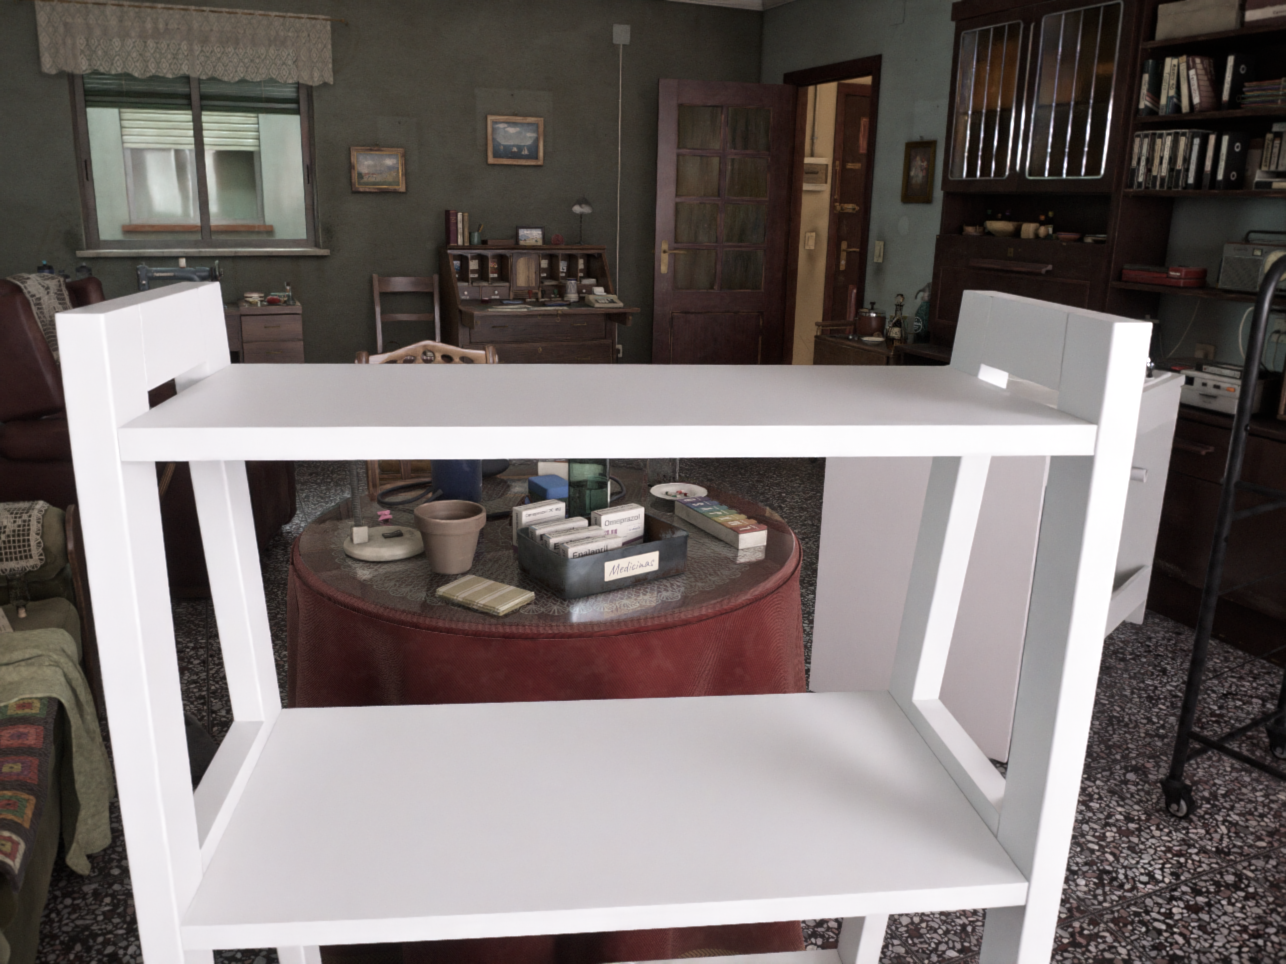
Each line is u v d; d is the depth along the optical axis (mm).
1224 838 2195
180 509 3270
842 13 5507
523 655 1423
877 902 666
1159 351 3829
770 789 781
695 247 6140
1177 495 3291
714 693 1582
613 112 6059
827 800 767
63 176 5043
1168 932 1902
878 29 5231
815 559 3910
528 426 556
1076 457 616
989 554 2406
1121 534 3318
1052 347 643
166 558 3309
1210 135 3291
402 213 5736
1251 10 3114
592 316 5838
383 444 550
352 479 1653
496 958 1543
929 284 4752
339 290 5709
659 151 5936
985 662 2465
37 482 3196
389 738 842
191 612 3287
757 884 670
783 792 777
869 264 5485
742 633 1561
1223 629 3210
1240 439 2047
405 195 5717
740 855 700
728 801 764
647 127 6165
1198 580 3243
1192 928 1913
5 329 3123
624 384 690
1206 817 2272
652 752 830
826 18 5649
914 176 5066
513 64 5763
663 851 703
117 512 543
